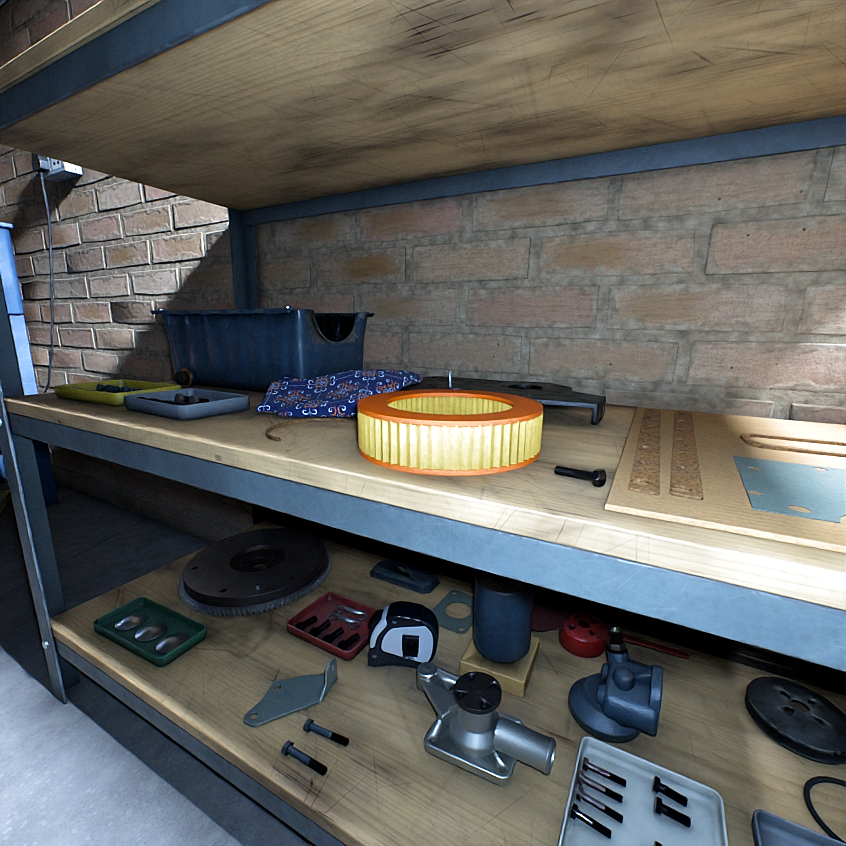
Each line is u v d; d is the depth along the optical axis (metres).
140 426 0.438
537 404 0.374
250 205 0.848
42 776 0.570
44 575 0.663
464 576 0.819
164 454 0.419
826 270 0.502
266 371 0.637
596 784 0.431
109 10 0.333
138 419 0.470
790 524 0.228
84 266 1.239
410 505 0.291
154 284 1.100
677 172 0.550
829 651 0.196
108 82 0.421
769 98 0.431
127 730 0.638
